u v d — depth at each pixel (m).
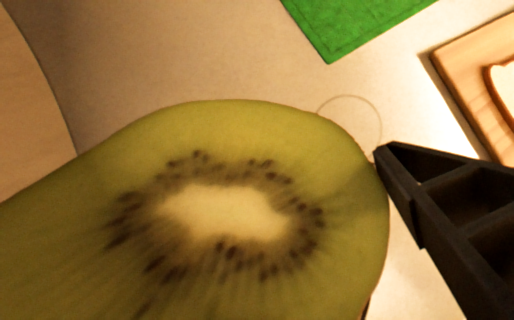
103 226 0.064
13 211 0.065
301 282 0.063
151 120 0.079
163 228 0.065
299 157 0.081
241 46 0.366
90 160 0.071
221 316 0.058
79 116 0.305
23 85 0.307
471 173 0.068
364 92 0.380
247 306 0.060
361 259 0.068
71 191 0.067
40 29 0.327
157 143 0.075
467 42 0.422
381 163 0.080
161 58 0.340
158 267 0.061
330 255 0.067
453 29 0.447
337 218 0.073
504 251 0.054
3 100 0.301
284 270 0.064
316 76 0.373
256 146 0.080
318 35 0.389
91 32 0.334
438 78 0.411
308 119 0.089
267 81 0.358
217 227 0.066
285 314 0.060
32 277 0.061
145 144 0.075
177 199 0.068
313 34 0.388
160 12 0.358
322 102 0.363
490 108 0.393
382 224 0.074
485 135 0.379
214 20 0.370
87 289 0.059
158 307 0.058
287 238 0.068
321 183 0.077
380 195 0.078
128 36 0.340
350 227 0.072
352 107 0.369
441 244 0.055
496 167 0.067
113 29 0.339
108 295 0.059
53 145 0.294
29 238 0.063
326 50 0.384
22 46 0.318
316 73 0.374
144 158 0.073
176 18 0.360
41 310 0.058
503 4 0.488
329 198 0.075
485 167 0.068
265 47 0.372
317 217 0.072
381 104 0.379
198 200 0.069
